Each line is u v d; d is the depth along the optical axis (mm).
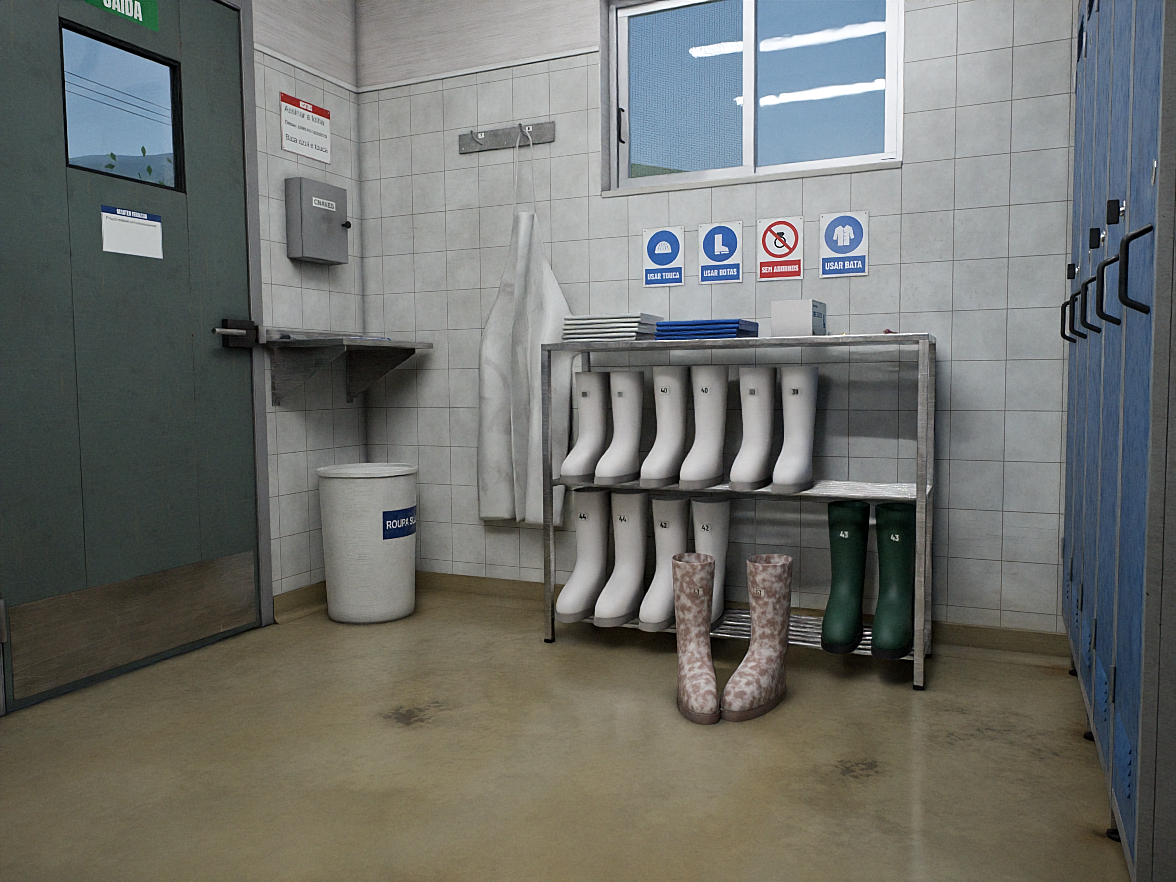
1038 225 2588
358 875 1558
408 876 1553
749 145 3010
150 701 2418
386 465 3450
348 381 3525
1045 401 2611
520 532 3372
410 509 3233
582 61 3141
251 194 3048
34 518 2389
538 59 3205
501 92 3282
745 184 2932
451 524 3498
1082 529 2022
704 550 2805
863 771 1947
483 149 3320
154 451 2726
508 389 3295
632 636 2981
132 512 2660
